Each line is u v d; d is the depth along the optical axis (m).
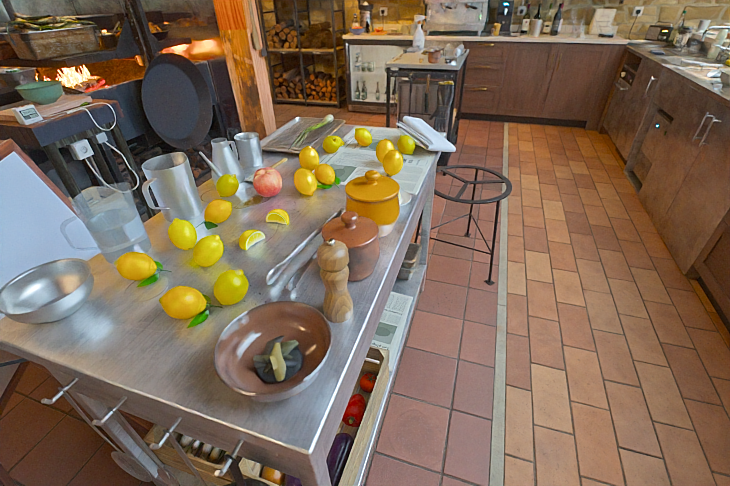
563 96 3.963
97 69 3.332
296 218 0.967
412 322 1.808
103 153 2.381
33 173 1.159
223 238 0.898
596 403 1.434
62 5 3.104
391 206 0.834
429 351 1.663
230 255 0.840
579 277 2.054
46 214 1.145
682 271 2.036
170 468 1.090
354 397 1.199
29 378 1.587
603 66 3.686
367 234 0.712
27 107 1.702
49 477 1.253
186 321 0.675
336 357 0.601
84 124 1.907
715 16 3.592
